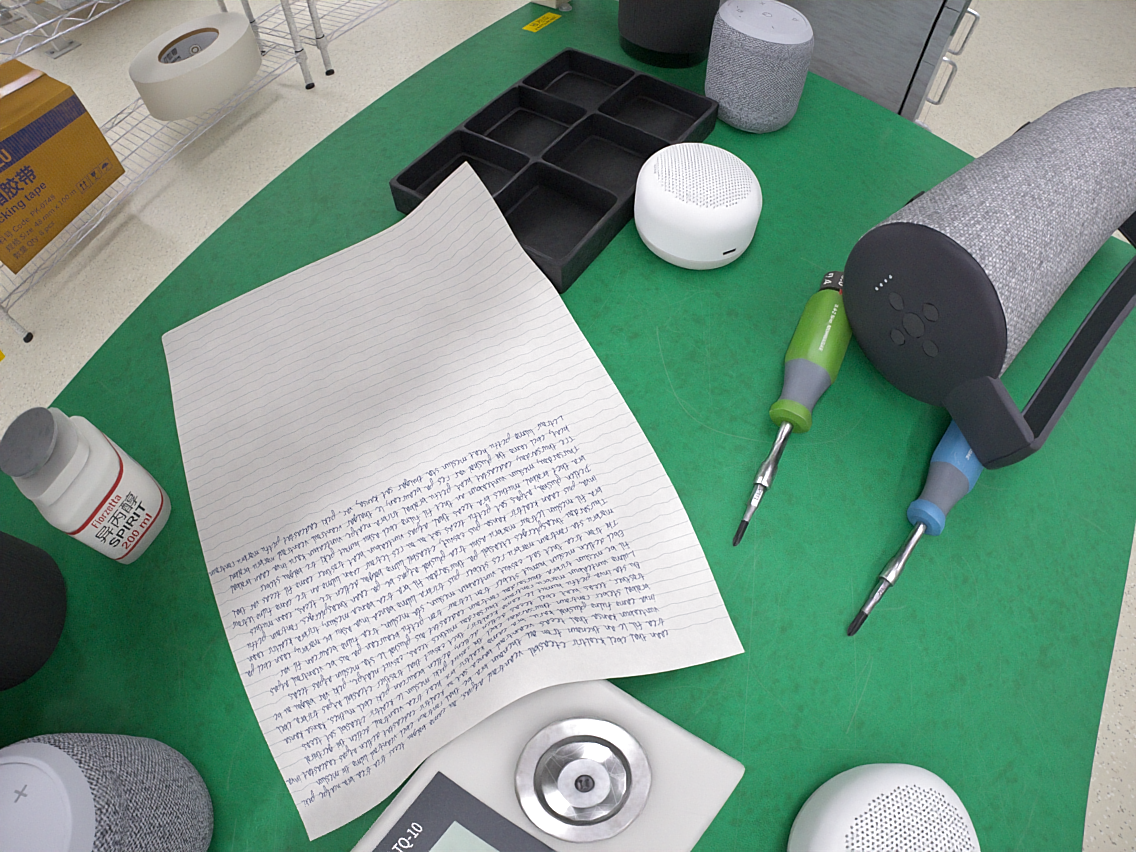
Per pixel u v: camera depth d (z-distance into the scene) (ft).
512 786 0.851
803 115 1.800
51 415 0.918
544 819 0.804
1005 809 0.906
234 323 1.446
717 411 1.317
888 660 1.062
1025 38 6.821
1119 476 1.208
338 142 1.763
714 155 1.369
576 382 1.353
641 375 1.360
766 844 0.918
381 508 1.232
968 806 0.913
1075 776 0.925
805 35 1.429
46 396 4.289
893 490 1.223
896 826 0.737
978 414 1.061
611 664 0.957
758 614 1.121
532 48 1.978
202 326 1.437
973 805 0.913
